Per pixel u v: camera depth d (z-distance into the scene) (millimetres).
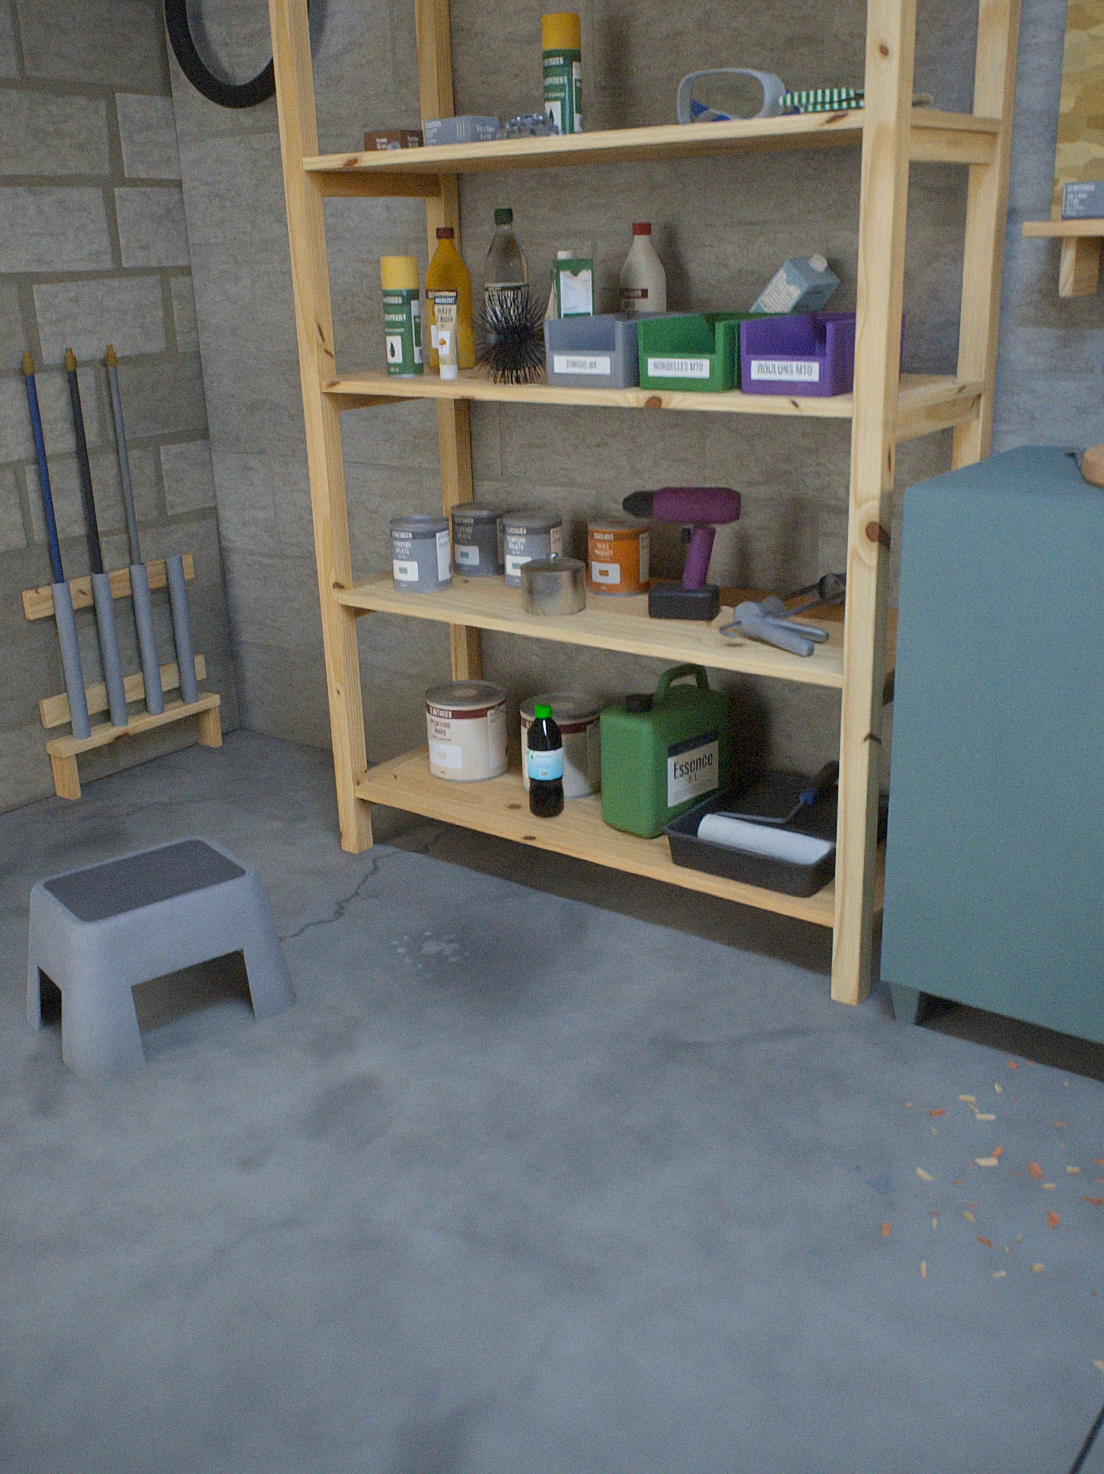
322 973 2347
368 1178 1828
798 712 2575
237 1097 2012
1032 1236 1683
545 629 2357
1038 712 1842
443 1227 1732
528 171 2598
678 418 2554
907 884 2030
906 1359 1507
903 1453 1391
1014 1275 1621
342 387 2478
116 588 3170
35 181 2875
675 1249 1681
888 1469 1374
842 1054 2067
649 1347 1535
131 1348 1558
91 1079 2068
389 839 2866
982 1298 1588
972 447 2199
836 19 2188
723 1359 1515
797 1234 1700
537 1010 2212
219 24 2946
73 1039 2076
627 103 2440
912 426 2004
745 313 2276
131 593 3204
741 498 2524
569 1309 1593
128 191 3047
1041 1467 1370
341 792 2776
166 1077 2067
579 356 2211
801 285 2223
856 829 2102
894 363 1897
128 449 3161
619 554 2509
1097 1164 1807
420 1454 1409
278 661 3401
